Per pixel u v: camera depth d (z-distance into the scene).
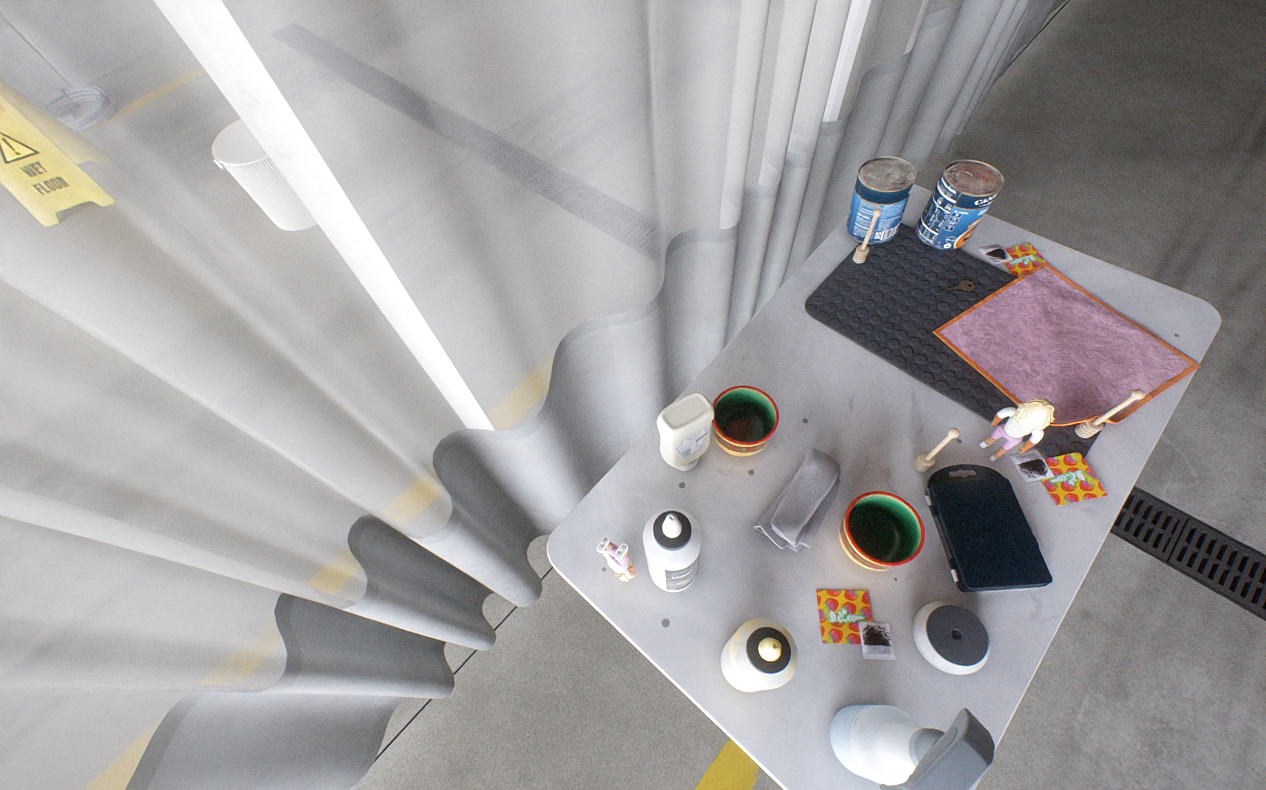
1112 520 0.700
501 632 1.406
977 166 0.883
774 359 0.870
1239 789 1.117
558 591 1.444
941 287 0.901
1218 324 0.821
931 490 0.720
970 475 0.728
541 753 1.264
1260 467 1.421
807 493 0.718
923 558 0.700
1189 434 1.480
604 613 0.707
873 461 0.771
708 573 0.718
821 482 0.723
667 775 1.219
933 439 0.777
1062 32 2.400
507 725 1.299
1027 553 0.667
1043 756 1.171
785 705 0.635
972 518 0.694
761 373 0.860
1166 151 1.994
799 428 0.807
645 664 1.336
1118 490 0.717
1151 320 0.836
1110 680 1.226
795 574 0.706
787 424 0.812
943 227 0.907
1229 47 2.232
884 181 0.883
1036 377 0.802
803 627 0.674
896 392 0.820
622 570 0.672
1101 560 1.348
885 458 0.771
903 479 0.753
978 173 0.874
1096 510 0.708
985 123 2.169
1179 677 1.218
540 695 1.324
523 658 1.370
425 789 1.251
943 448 0.769
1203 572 1.315
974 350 0.835
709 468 0.791
